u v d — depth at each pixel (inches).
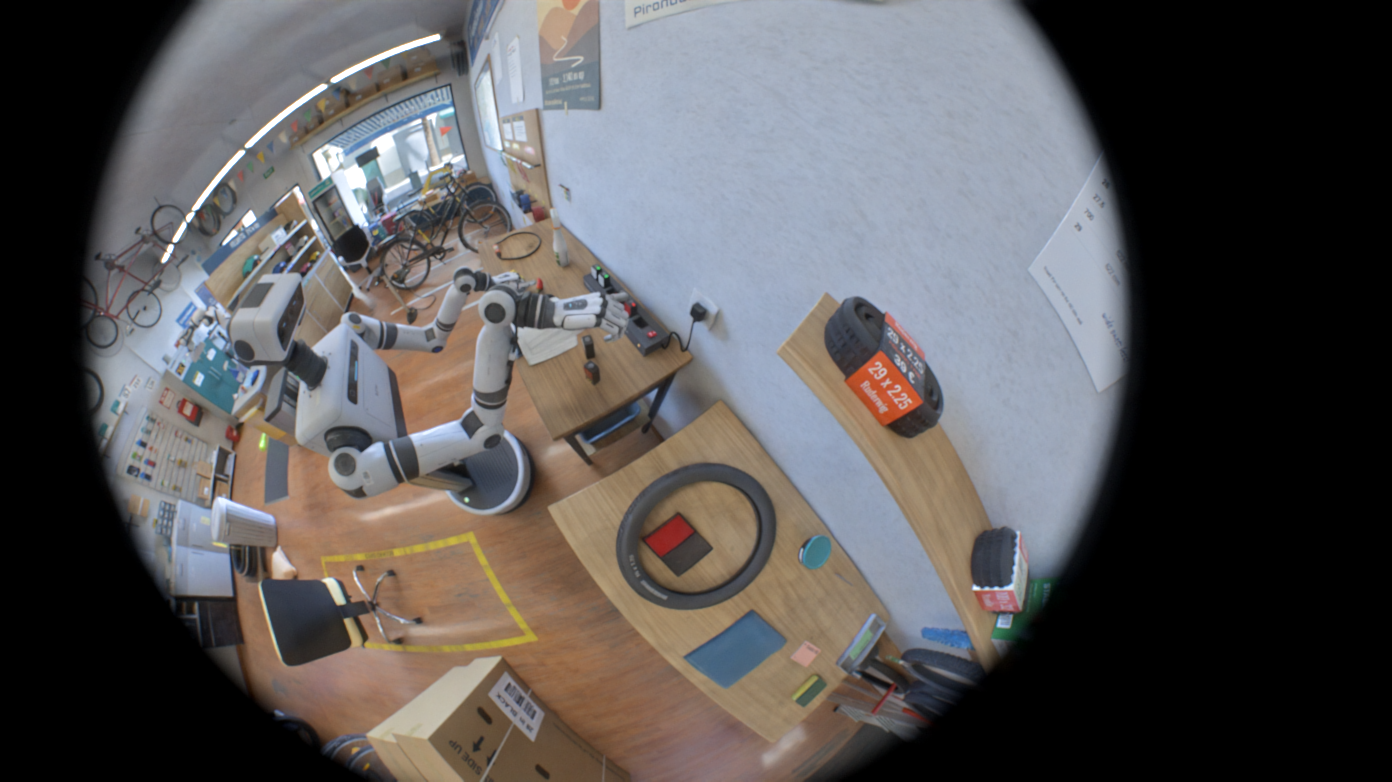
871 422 5.58
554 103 27.53
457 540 33.39
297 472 27.80
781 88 6.81
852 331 6.49
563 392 24.21
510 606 23.65
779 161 9.93
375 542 25.65
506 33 25.73
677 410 37.65
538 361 26.33
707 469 18.51
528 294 15.56
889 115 2.90
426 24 35.55
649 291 30.52
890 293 6.87
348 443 9.65
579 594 27.65
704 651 5.76
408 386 60.38
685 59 9.94
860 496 9.23
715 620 8.46
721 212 15.93
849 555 8.57
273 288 5.85
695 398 30.96
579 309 15.95
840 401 6.57
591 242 39.75
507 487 36.63
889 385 4.92
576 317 15.54
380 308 85.31
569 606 25.30
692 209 18.33
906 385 4.15
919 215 3.97
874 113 3.52
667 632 8.33
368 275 106.87
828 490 12.82
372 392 15.00
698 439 22.08
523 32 21.47
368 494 8.57
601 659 14.58
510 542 35.34
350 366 13.22
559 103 26.44
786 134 8.50
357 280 105.16
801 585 8.48
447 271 99.01
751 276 16.12
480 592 24.93
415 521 34.06
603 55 14.94
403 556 26.02
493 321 14.53
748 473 18.90
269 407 5.80
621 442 52.20
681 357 26.51
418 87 76.51
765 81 7.23
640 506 16.80
